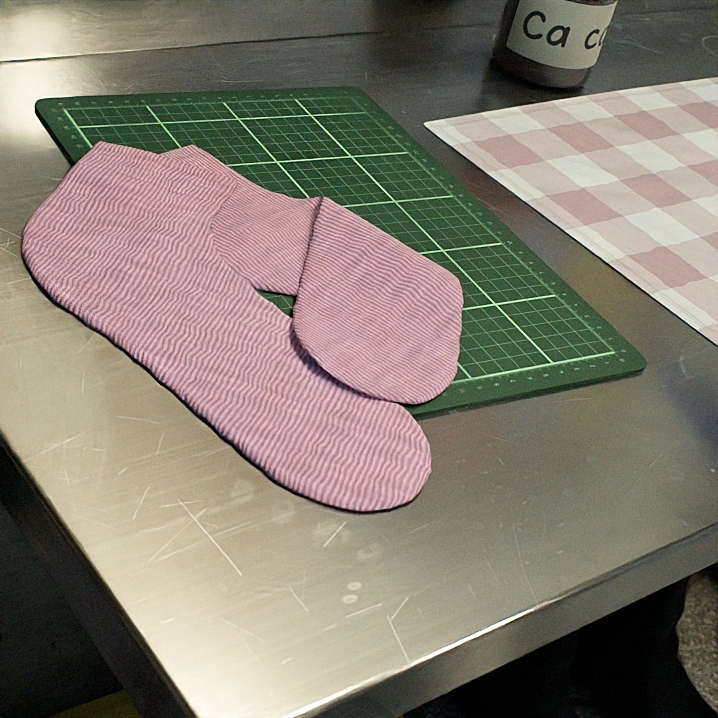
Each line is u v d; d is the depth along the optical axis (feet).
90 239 2.064
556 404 2.010
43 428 1.704
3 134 2.295
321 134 2.558
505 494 1.807
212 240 2.113
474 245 2.338
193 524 1.624
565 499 1.828
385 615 1.572
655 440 1.992
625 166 2.771
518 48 2.989
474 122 2.779
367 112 2.687
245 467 1.731
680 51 3.445
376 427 1.837
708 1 3.791
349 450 1.787
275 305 2.041
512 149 2.713
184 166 2.293
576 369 2.087
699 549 1.862
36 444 1.676
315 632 1.526
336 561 1.628
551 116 2.897
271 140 2.490
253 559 1.598
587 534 1.778
